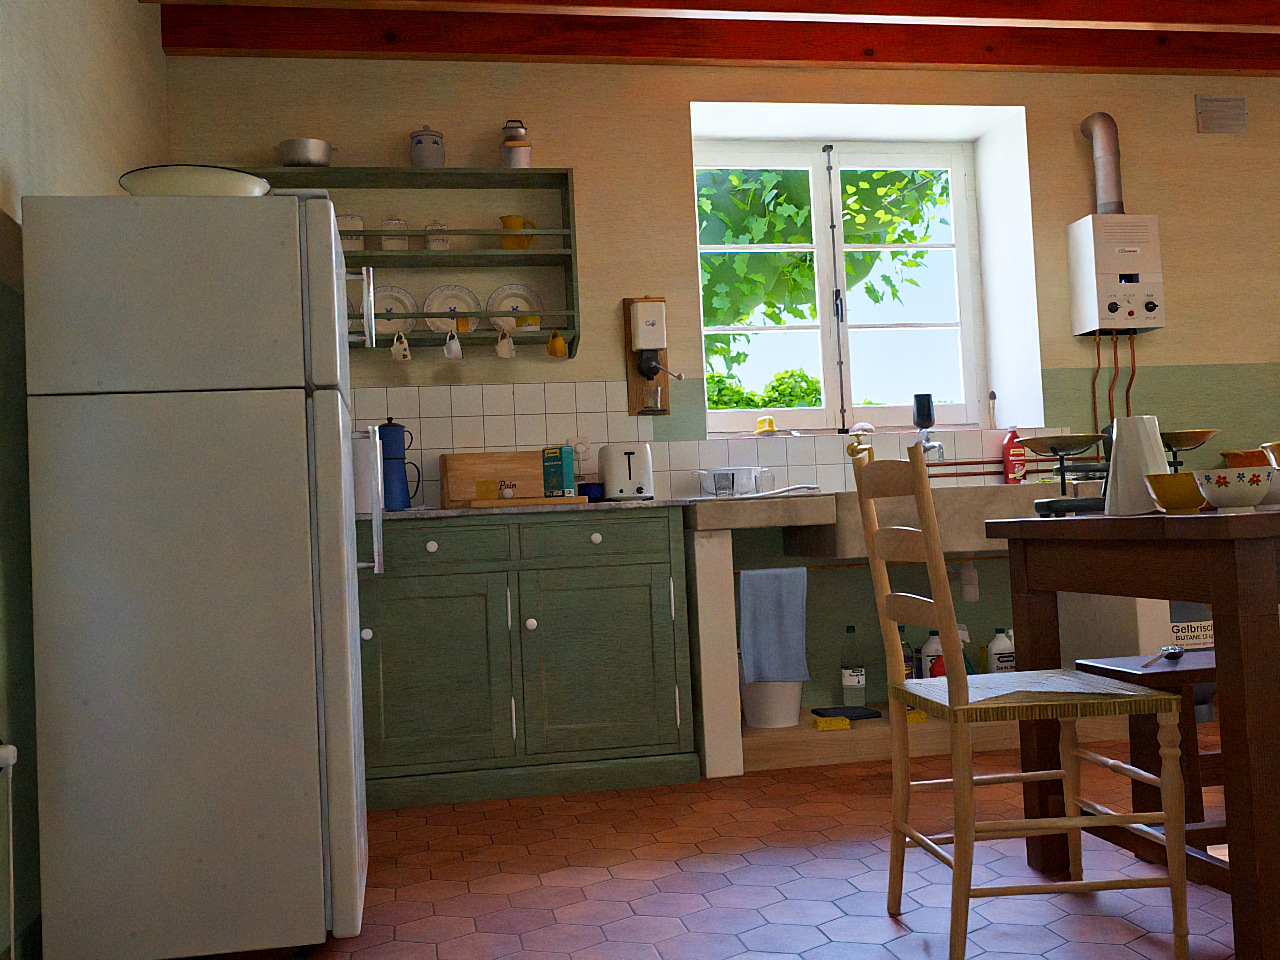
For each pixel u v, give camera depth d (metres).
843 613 4.568
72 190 2.917
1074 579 2.541
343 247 4.164
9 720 2.303
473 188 4.395
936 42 4.670
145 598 2.333
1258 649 2.035
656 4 4.039
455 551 3.743
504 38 4.377
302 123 4.307
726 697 3.892
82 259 2.342
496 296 4.379
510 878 2.871
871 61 4.619
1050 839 2.710
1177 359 4.862
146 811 2.315
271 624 2.371
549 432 4.399
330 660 2.387
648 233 4.507
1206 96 4.924
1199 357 4.879
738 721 3.895
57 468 2.316
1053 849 2.710
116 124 3.420
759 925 2.455
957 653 2.167
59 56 2.849
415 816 3.549
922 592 4.627
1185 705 2.603
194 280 2.377
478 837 3.270
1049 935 2.318
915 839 2.375
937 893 2.605
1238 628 2.036
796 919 2.481
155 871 2.313
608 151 4.496
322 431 2.405
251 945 2.336
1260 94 4.985
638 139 4.518
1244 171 4.955
